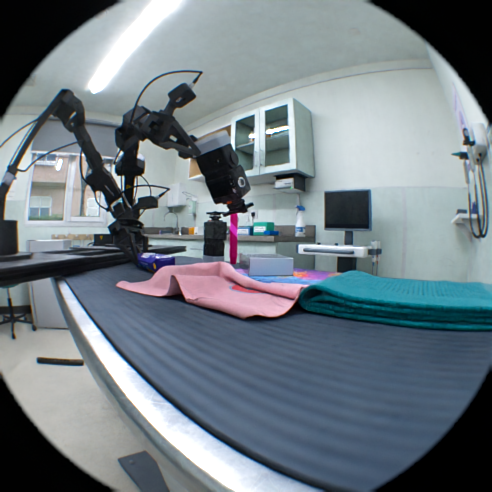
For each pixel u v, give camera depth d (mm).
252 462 73
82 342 177
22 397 717
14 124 1614
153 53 1594
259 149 2042
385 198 1684
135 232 679
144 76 1957
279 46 1590
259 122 2081
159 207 3418
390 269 1673
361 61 1585
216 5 1067
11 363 971
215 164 430
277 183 2075
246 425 95
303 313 279
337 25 1175
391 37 1100
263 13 1164
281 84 2255
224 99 2641
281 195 2341
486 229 627
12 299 1835
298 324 242
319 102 1998
